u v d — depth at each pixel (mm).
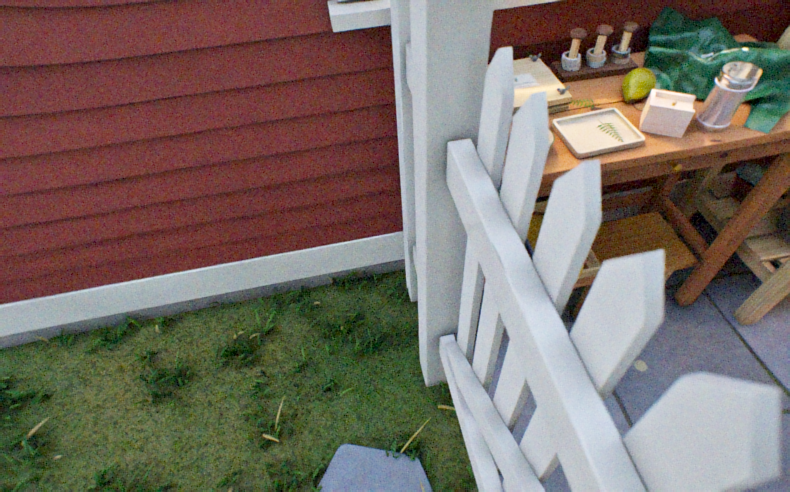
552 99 1038
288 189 1358
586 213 432
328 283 1718
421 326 1271
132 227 1340
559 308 549
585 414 453
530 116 505
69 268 1406
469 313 983
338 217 1480
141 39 976
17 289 1433
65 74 1004
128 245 1392
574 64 1133
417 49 664
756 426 288
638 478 417
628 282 380
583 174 421
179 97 1091
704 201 1612
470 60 646
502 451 792
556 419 489
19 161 1131
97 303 1533
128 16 944
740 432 294
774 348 1495
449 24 602
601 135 1002
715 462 322
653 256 356
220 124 1155
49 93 1024
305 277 1658
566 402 461
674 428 357
